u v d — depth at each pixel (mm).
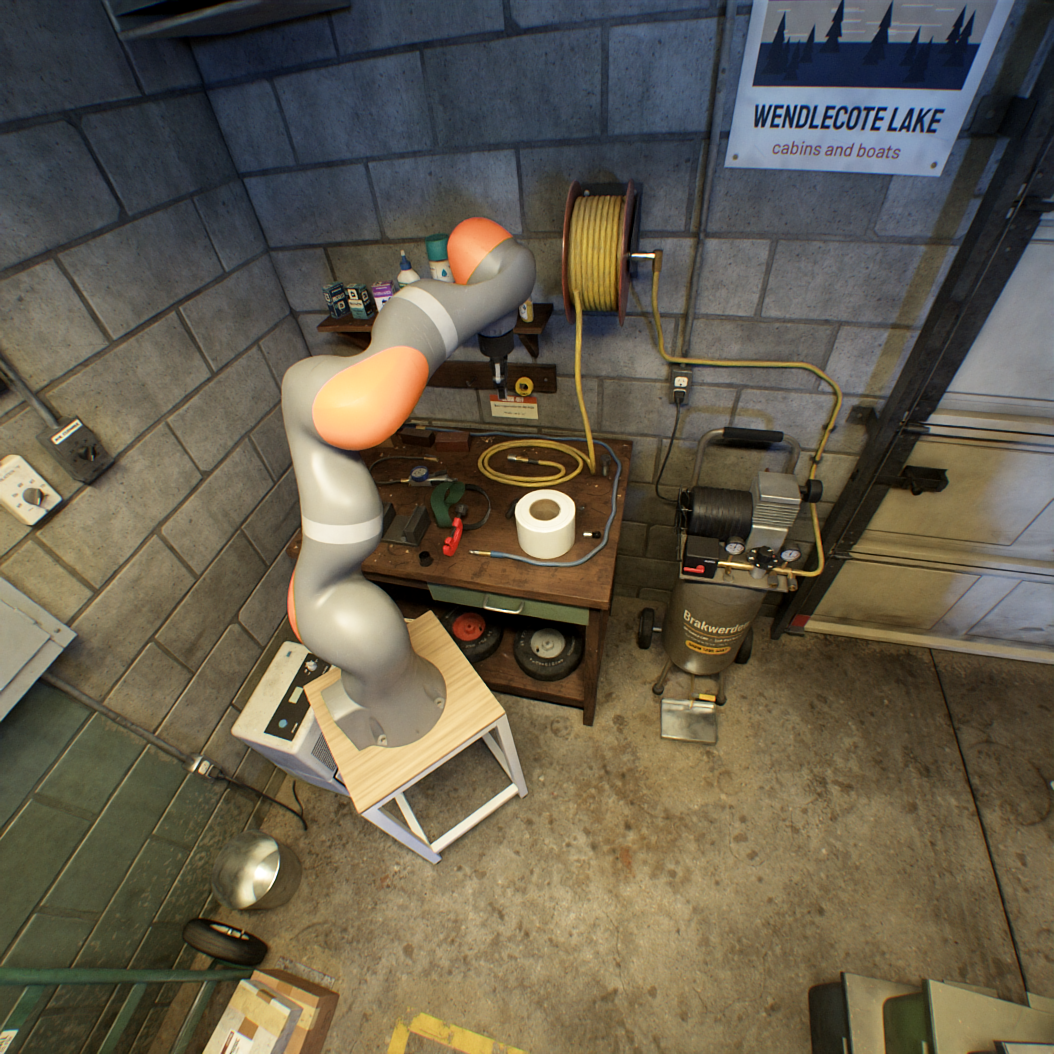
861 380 1262
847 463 1454
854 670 1875
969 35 759
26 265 850
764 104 912
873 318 1145
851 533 1572
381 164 1180
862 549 1609
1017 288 991
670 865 1503
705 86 919
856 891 1388
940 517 1470
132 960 1212
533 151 1083
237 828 1577
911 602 1769
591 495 1426
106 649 1096
